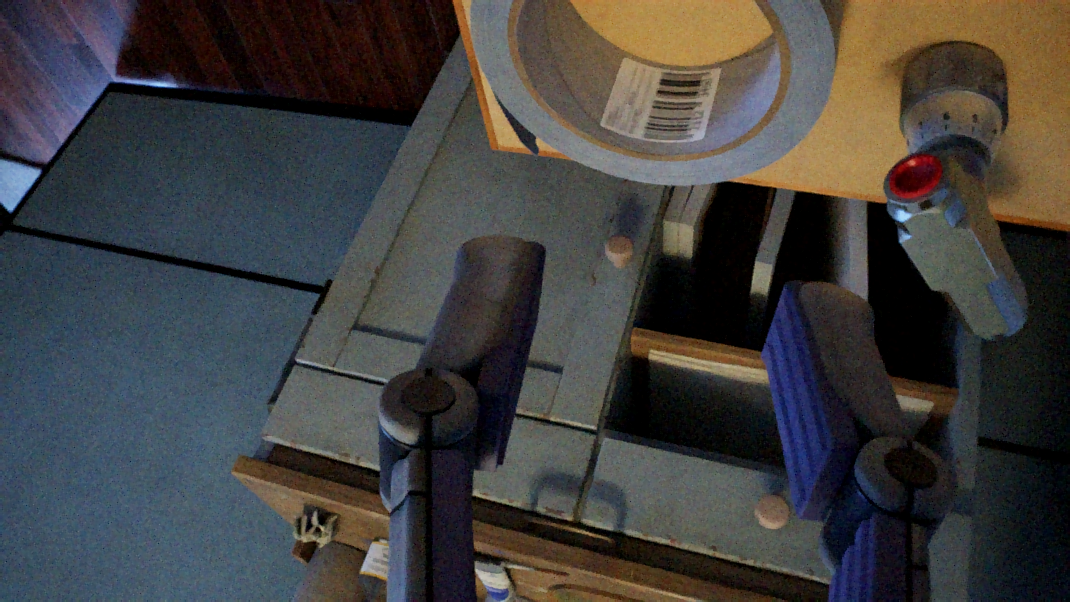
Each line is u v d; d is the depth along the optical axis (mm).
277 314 1301
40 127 1974
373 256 937
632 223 911
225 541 1107
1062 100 259
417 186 985
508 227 939
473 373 103
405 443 94
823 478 101
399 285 917
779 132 251
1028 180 291
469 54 326
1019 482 1057
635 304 874
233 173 1488
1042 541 1012
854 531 96
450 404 95
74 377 1292
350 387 852
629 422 984
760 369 835
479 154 1006
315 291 1314
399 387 97
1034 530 1021
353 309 901
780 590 695
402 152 1019
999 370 1145
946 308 900
